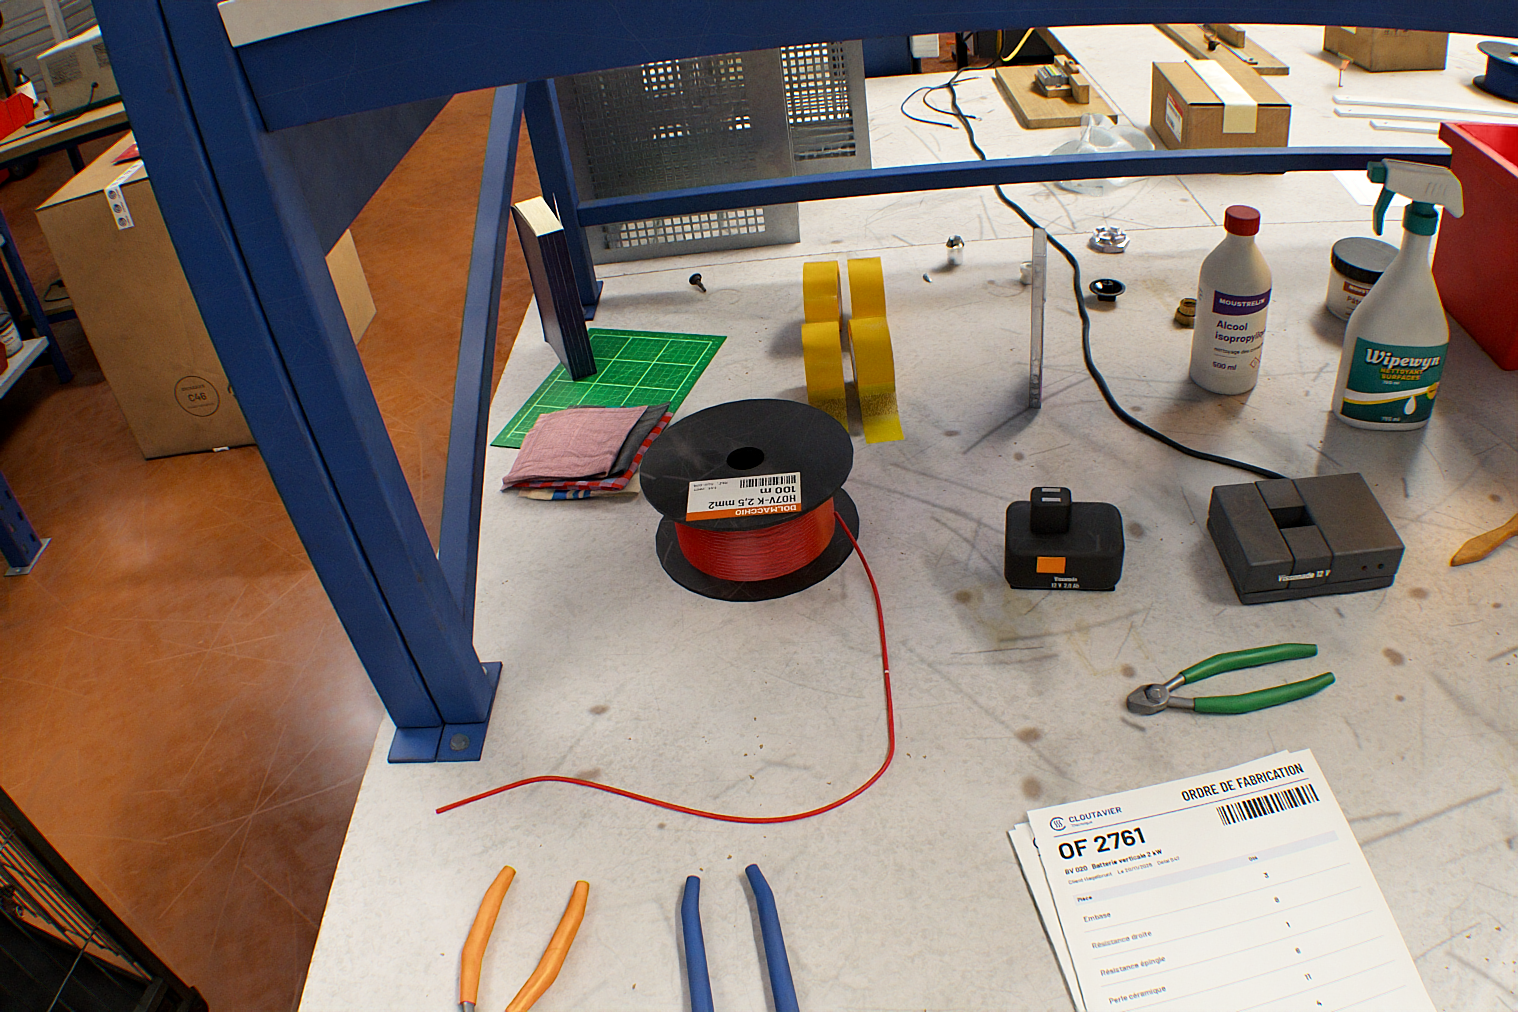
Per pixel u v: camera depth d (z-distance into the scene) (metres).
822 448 0.905
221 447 2.816
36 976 1.425
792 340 1.208
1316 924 0.585
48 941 1.468
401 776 0.778
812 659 0.829
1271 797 0.665
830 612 0.866
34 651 2.236
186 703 2.057
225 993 1.515
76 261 2.437
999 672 0.794
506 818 0.740
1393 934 0.566
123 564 2.467
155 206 2.359
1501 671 0.712
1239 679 0.755
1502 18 0.464
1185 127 1.428
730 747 0.770
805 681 0.812
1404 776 0.661
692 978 0.615
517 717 0.815
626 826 0.725
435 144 4.704
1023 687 0.780
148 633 2.246
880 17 0.492
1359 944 0.567
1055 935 0.616
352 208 0.670
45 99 3.231
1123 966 0.590
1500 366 1.014
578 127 1.305
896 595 0.872
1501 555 0.806
